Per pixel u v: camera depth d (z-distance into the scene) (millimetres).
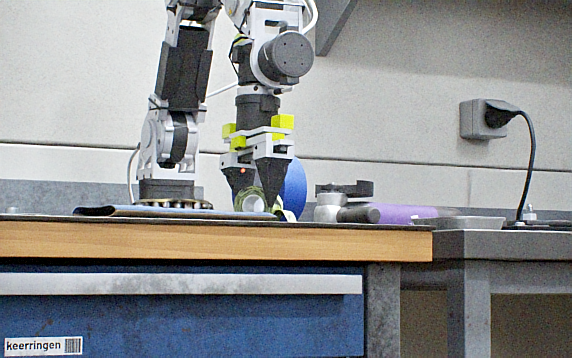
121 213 1586
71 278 1557
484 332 1938
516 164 2759
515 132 2762
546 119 2802
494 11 2755
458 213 2452
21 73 2280
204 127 2433
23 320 1562
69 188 2284
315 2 2555
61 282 1551
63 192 2279
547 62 2812
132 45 2377
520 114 2587
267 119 1870
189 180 2159
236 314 1691
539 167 2787
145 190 2152
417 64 2659
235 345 1687
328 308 1753
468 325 1925
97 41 2347
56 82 2308
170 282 1614
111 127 2350
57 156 2301
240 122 1875
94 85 2339
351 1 2451
